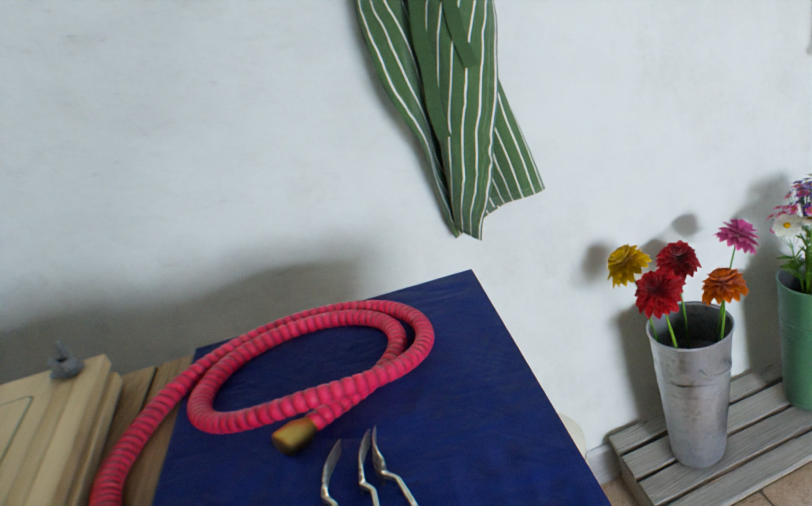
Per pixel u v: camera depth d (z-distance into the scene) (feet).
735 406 4.849
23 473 1.270
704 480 4.215
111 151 2.532
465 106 2.842
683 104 3.849
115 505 1.256
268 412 1.396
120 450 1.404
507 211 3.544
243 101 2.690
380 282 3.338
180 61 2.525
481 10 2.710
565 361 4.229
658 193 4.037
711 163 4.158
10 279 2.539
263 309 3.090
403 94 2.744
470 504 1.245
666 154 3.941
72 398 1.494
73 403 1.476
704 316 4.165
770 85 4.137
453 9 2.613
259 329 1.835
